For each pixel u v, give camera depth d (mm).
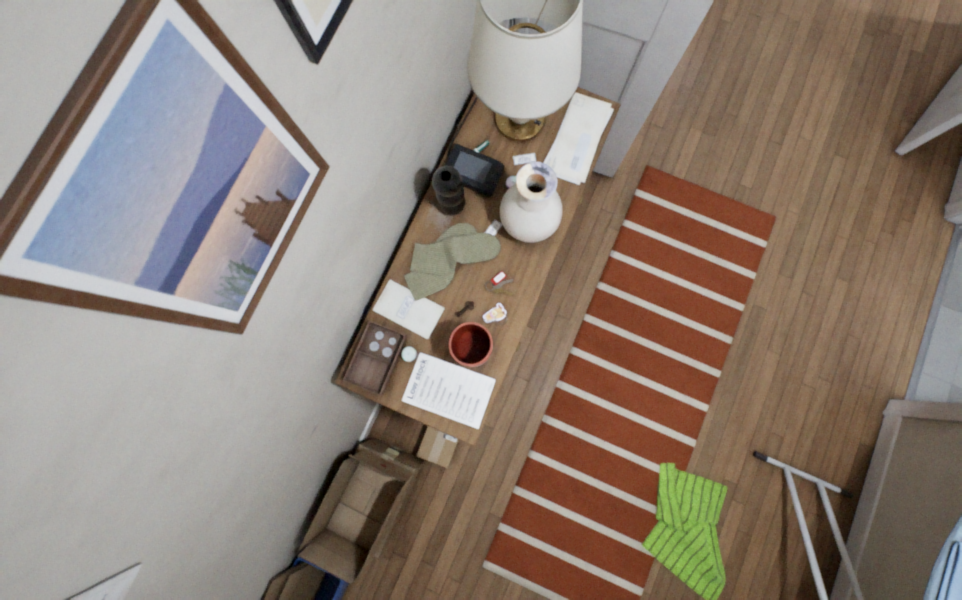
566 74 1019
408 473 1733
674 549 1908
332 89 737
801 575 1894
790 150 2183
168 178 504
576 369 2023
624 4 1236
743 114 2213
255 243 698
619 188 2157
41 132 380
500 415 1998
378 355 1241
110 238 467
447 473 1961
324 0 624
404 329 1255
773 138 2193
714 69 2250
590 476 1953
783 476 1955
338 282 1064
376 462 1679
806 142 2189
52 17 355
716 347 2036
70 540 596
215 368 744
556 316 2064
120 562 715
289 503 1380
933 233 2118
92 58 389
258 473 1075
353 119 835
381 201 1110
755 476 1955
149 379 613
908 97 2223
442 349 1246
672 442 1974
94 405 545
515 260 1284
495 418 1996
